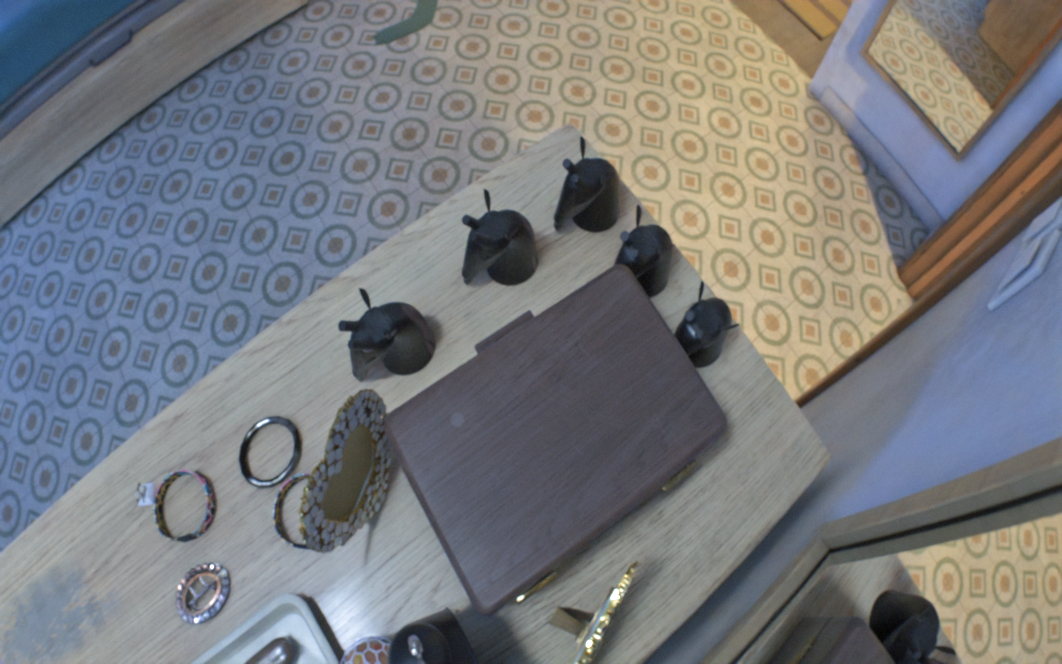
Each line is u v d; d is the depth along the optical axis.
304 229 1.706
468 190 0.651
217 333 1.583
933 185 1.713
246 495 0.528
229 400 0.559
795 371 1.603
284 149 1.811
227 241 1.687
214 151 1.809
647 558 0.523
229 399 0.560
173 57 1.802
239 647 0.476
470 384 0.468
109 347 1.555
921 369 0.578
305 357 0.578
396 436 0.451
